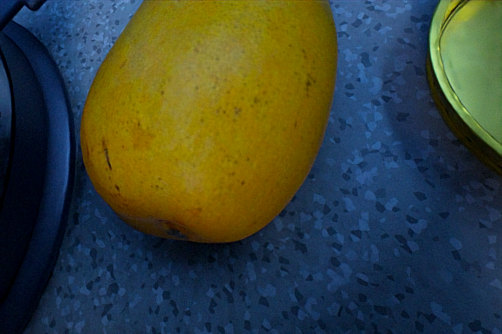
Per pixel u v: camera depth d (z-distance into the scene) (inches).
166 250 6.51
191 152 4.54
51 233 6.78
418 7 6.47
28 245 6.78
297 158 4.76
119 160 4.87
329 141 6.23
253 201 4.61
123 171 4.84
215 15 5.02
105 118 5.08
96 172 5.13
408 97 6.09
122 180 4.86
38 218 6.88
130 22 5.82
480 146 5.21
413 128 5.94
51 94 7.69
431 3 6.43
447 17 6.11
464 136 5.55
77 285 6.84
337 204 5.93
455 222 5.48
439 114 5.90
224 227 4.66
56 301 6.88
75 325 6.65
